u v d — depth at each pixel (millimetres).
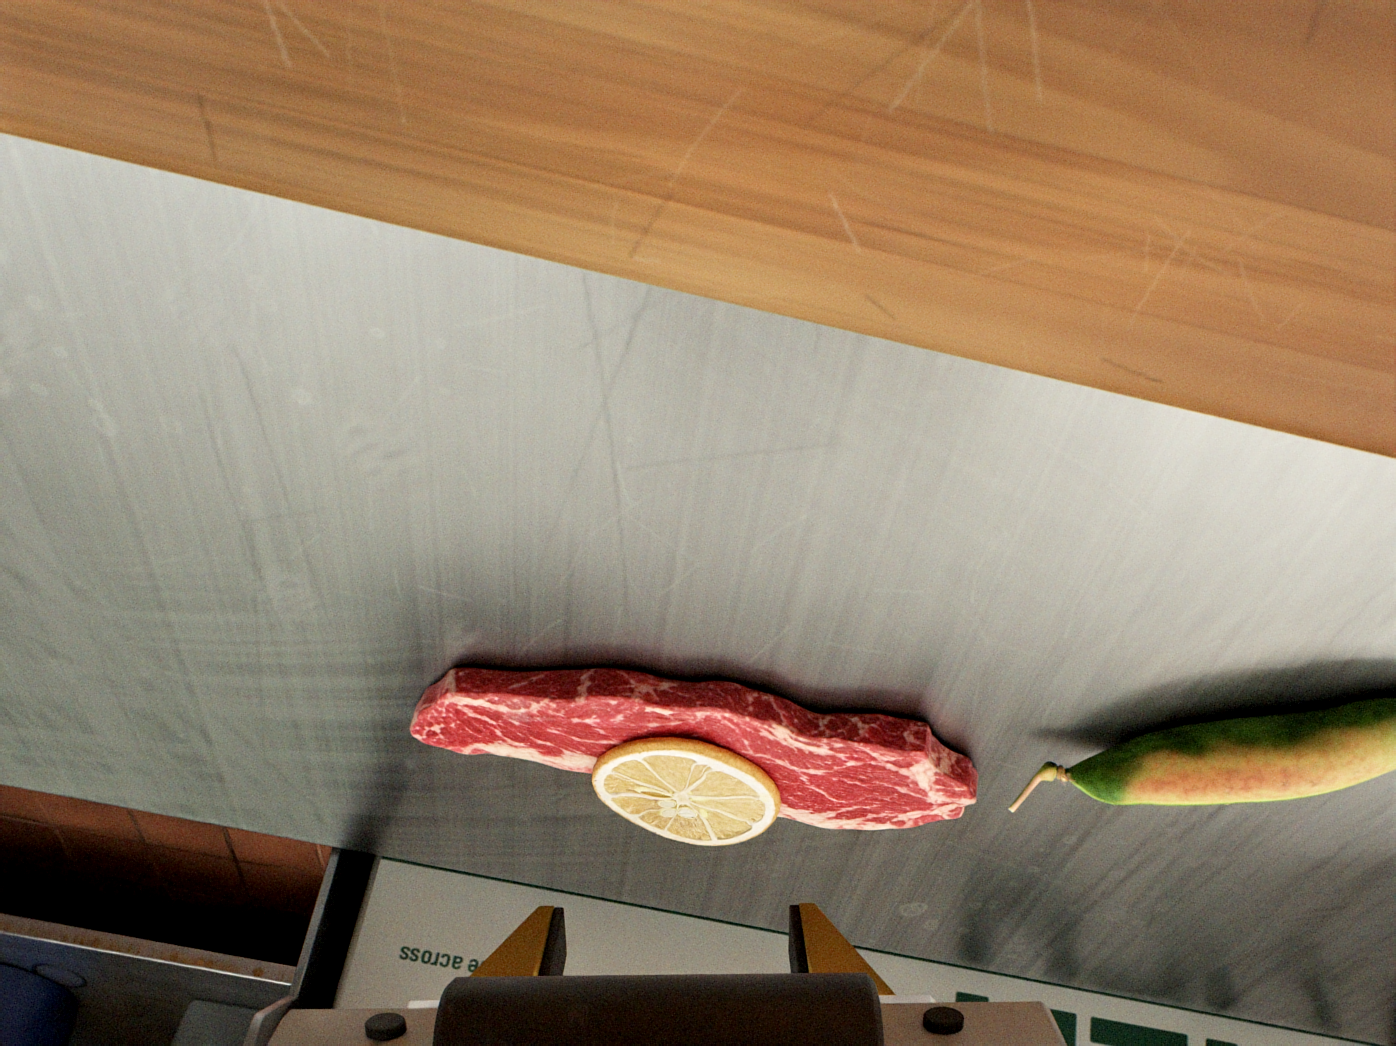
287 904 2503
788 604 300
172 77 170
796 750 332
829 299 186
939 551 280
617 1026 179
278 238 235
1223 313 180
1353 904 378
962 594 290
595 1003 181
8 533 314
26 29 167
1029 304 182
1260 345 183
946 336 188
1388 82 152
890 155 167
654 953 437
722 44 158
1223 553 270
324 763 384
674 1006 181
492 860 421
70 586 328
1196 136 160
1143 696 312
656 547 290
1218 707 312
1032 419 248
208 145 178
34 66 171
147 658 350
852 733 327
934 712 327
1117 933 410
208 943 2706
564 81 164
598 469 273
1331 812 342
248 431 276
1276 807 343
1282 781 304
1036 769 342
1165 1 148
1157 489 258
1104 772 322
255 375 263
